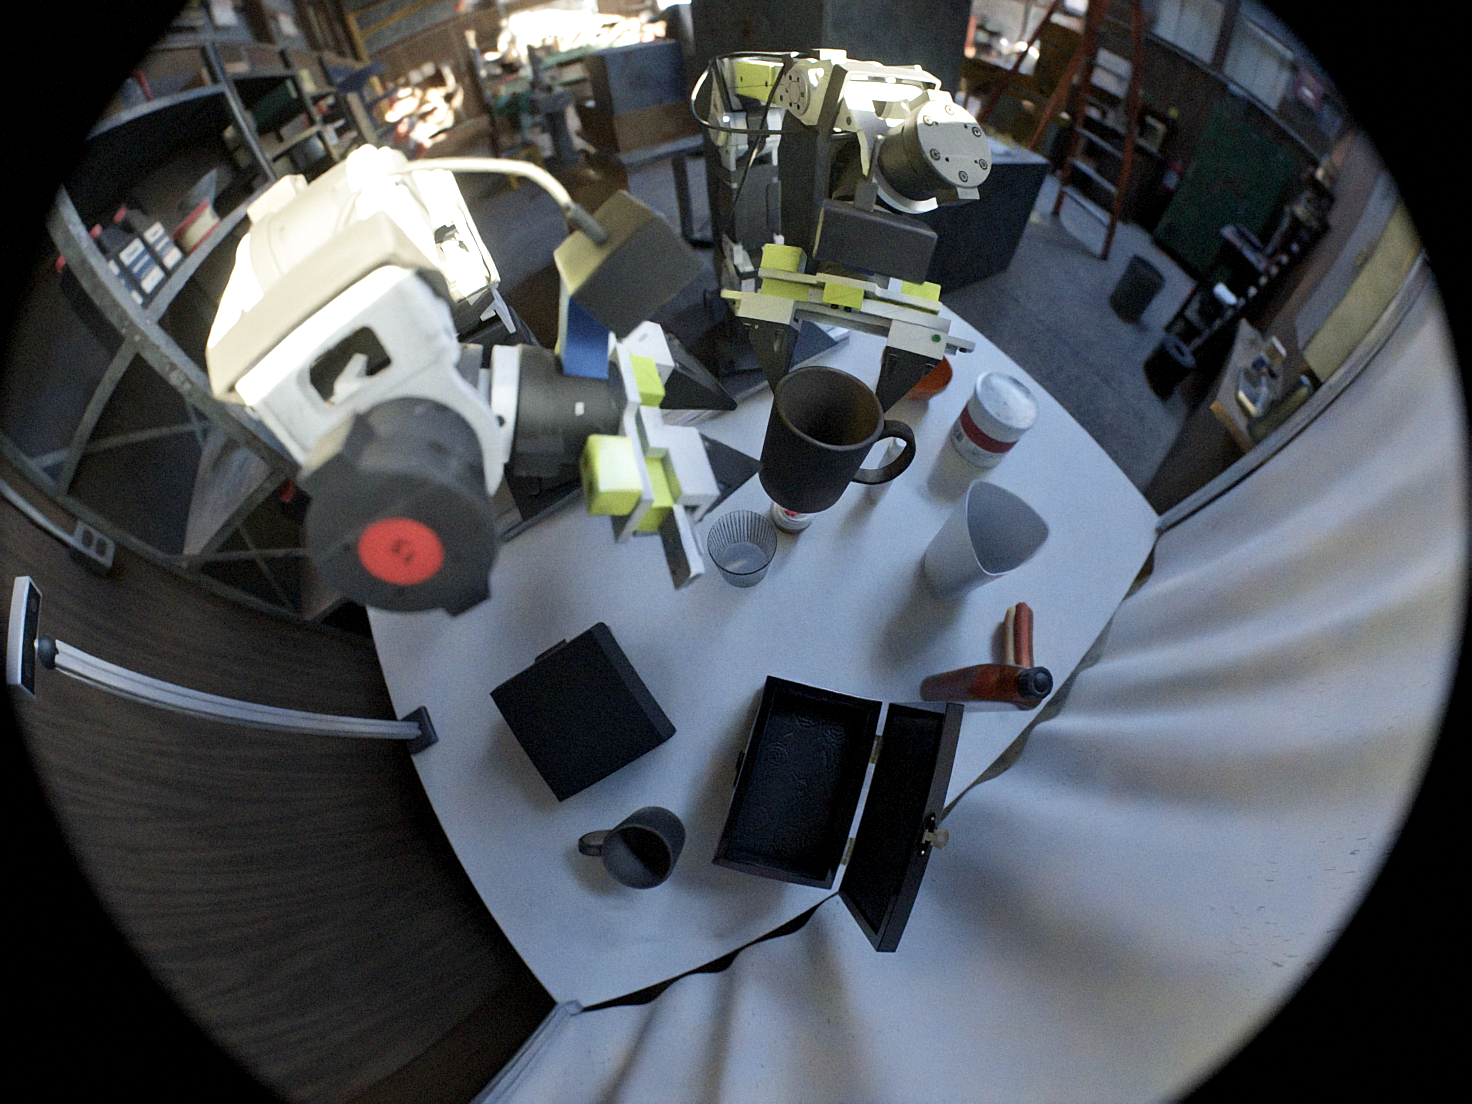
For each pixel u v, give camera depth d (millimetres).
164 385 429
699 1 735
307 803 495
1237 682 194
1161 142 1837
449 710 525
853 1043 148
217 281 645
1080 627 525
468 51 4287
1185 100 1228
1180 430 1534
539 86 2507
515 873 422
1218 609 290
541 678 442
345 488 86
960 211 1446
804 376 315
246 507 485
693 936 386
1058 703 667
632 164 1313
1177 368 1487
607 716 438
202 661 407
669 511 203
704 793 476
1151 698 310
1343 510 126
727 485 223
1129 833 183
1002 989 140
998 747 468
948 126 171
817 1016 205
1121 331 1857
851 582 585
